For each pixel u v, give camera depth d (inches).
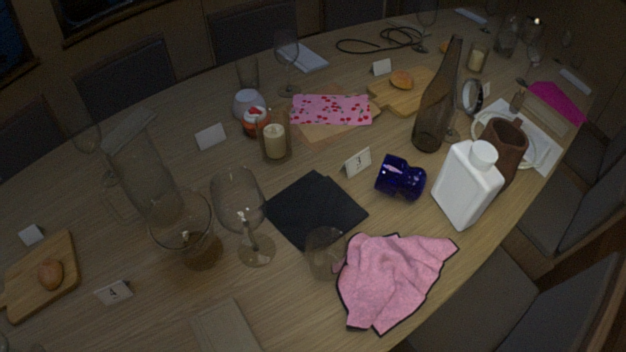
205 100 34.89
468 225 23.01
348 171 26.75
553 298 23.34
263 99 32.91
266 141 26.90
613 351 33.12
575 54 71.05
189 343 17.73
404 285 19.91
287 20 51.32
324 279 21.29
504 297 29.13
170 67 45.51
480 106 30.77
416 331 27.71
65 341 16.01
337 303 20.09
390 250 20.55
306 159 28.68
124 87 41.13
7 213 23.38
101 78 37.55
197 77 38.42
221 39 46.69
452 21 53.72
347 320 18.51
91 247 21.97
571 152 44.73
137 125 31.71
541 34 47.28
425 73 37.67
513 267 31.50
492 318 27.67
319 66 38.59
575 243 28.88
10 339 14.48
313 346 18.08
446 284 20.63
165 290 20.20
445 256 22.00
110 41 62.21
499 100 35.83
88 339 16.61
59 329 16.54
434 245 22.33
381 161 28.53
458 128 31.77
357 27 48.21
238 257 22.33
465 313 28.49
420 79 36.63
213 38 46.75
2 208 23.77
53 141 36.67
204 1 71.73
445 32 49.28
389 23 49.71
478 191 19.71
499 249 33.30
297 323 19.15
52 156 29.44
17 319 15.44
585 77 44.87
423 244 22.37
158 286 20.36
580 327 14.24
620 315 37.84
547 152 29.17
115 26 60.48
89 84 36.66
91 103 38.58
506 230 23.33
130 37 65.37
